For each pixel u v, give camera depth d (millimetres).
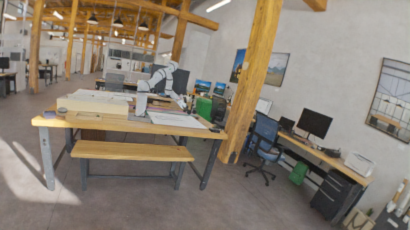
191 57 6516
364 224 1288
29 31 9515
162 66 2350
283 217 1768
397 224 948
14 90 4403
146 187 1902
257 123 2451
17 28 7909
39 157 1926
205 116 4081
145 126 1496
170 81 1795
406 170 1109
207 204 1820
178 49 5777
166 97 2466
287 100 3218
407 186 1065
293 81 3053
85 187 1606
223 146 2890
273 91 3577
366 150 1728
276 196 2173
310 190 2481
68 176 1758
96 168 2024
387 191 1348
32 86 4829
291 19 2900
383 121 1454
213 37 6101
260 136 2332
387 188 1355
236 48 4825
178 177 1876
